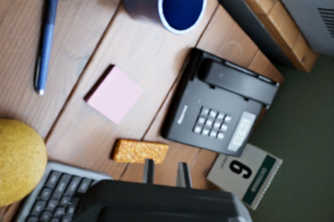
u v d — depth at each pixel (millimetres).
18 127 405
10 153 385
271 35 681
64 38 436
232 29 627
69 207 525
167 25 410
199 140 634
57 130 482
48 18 403
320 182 705
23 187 412
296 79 829
